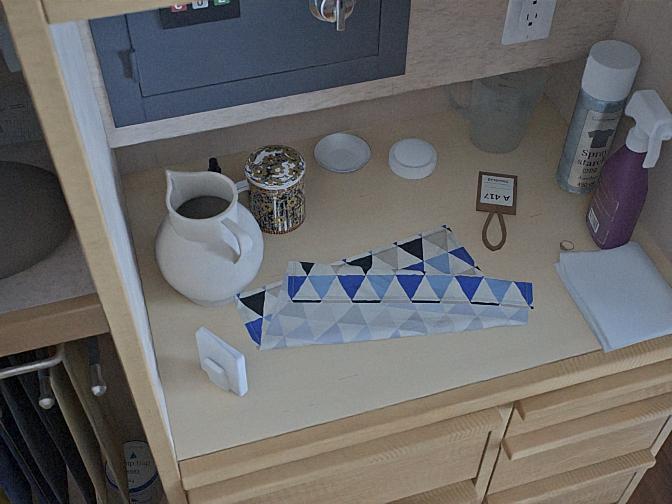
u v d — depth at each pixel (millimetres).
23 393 1150
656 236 1218
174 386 1060
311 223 1244
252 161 1176
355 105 1346
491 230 1237
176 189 1079
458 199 1278
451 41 1133
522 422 1145
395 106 1373
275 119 1319
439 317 1124
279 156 1182
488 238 1226
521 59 1195
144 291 1159
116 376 1688
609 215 1163
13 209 866
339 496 1147
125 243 937
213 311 1137
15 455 1168
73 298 898
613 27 1202
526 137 1372
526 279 1176
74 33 855
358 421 1028
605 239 1192
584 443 1265
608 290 1157
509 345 1103
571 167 1254
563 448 1255
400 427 1041
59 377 1115
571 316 1134
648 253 1209
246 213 1097
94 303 894
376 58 1112
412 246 1214
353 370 1077
